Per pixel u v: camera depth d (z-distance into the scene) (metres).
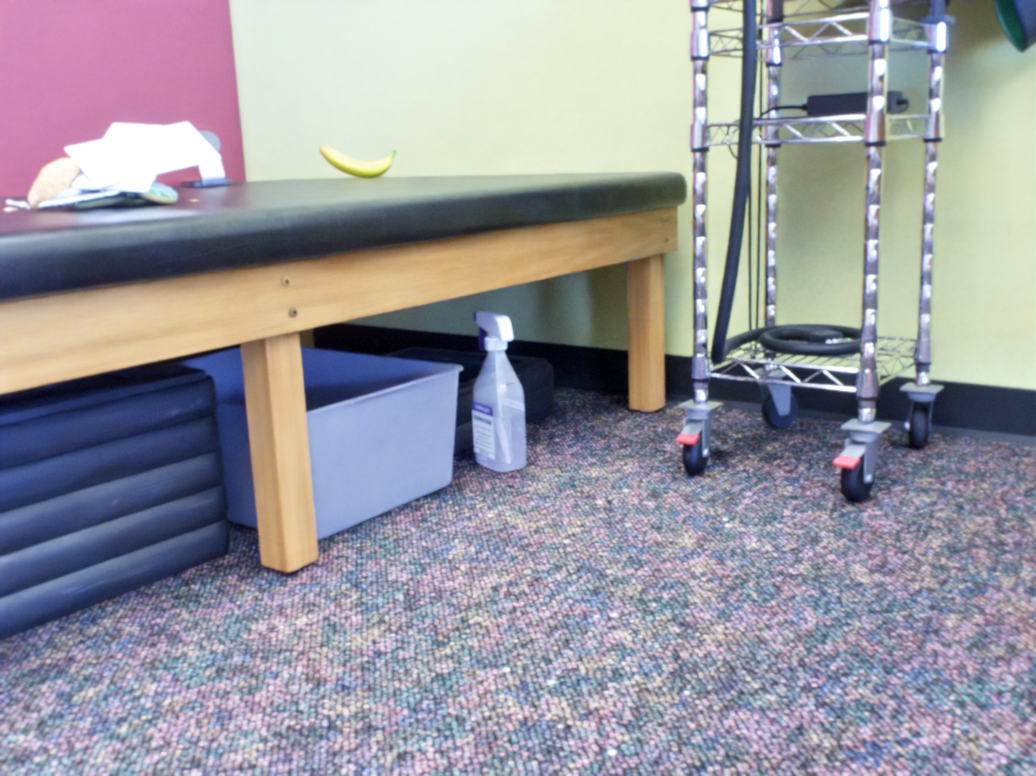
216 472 1.461
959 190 1.854
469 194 1.562
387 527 1.579
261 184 2.317
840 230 1.995
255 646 1.213
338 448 1.529
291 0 2.735
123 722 1.060
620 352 2.339
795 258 2.058
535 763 0.961
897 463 1.785
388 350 2.769
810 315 2.063
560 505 1.645
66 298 1.090
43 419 1.263
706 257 1.713
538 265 1.755
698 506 1.615
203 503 1.448
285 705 1.080
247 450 1.548
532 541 1.500
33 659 1.203
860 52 1.781
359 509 1.589
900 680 1.080
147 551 1.391
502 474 1.812
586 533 1.522
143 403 1.360
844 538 1.465
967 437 1.919
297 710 1.069
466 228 1.551
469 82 2.446
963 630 1.182
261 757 0.988
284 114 2.834
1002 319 1.854
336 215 1.344
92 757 1.000
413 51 2.527
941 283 1.904
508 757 0.972
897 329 1.967
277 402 1.359
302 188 1.928
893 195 1.924
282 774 0.960
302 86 2.773
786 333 1.827
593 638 1.199
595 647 1.177
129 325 1.151
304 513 1.415
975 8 1.783
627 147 2.232
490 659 1.159
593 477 1.776
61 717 1.074
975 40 1.792
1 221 1.190
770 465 1.802
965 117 1.825
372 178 2.450
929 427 1.852
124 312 1.145
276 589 1.370
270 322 1.309
